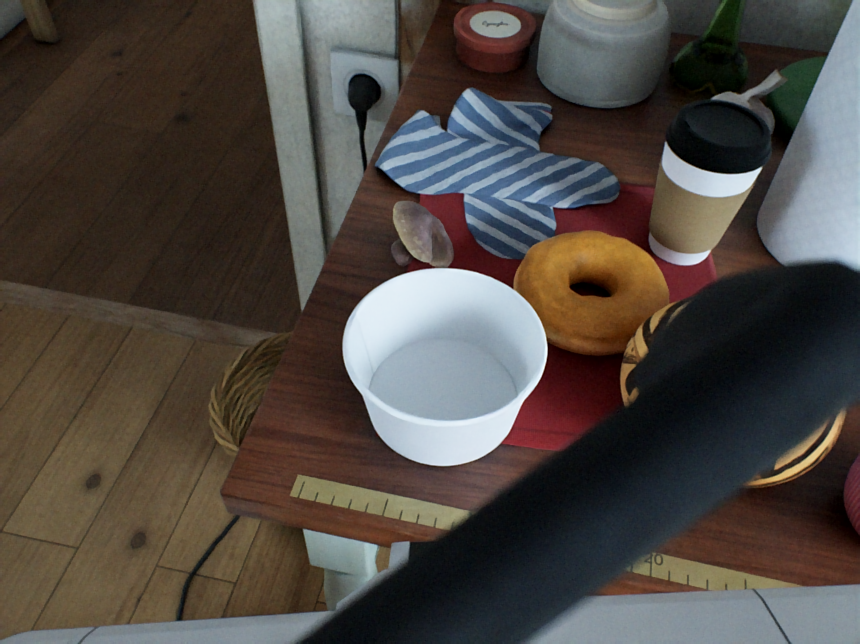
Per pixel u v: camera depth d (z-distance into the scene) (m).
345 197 1.079
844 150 0.496
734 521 0.441
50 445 1.310
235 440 1.089
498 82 0.716
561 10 0.671
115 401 1.370
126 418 1.349
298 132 0.995
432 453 0.440
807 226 0.542
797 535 0.437
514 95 0.704
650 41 0.659
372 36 0.887
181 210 1.694
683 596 0.166
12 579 1.164
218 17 2.211
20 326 1.470
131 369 1.416
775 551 0.430
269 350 1.127
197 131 1.874
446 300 0.486
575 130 0.674
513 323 0.470
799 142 0.535
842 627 0.152
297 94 0.951
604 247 0.528
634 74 0.672
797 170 0.538
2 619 1.127
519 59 0.725
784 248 0.566
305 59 0.929
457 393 0.480
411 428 0.418
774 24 0.786
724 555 0.427
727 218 0.528
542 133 0.669
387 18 0.867
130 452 1.306
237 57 2.086
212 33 2.156
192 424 1.346
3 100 1.917
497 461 0.459
